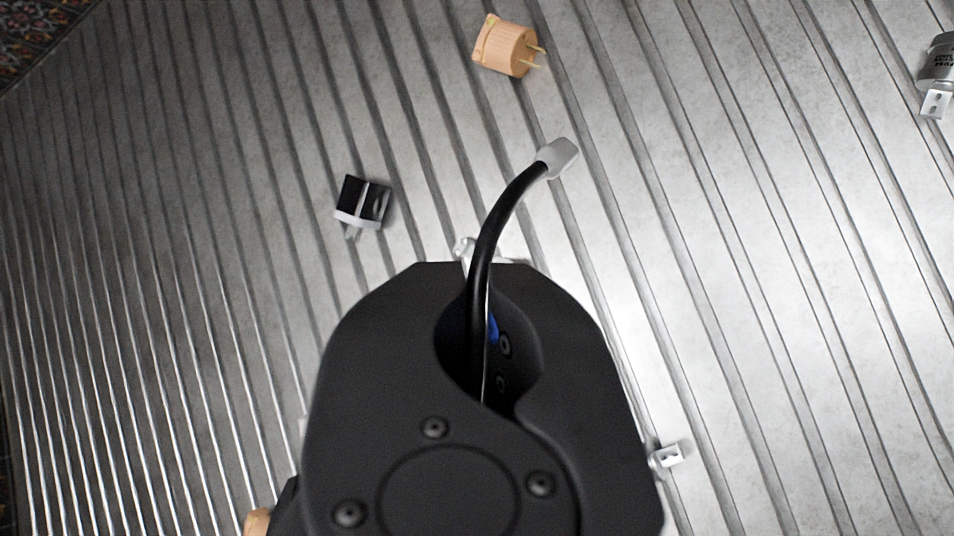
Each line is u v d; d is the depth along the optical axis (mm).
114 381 737
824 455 399
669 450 418
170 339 689
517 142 496
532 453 108
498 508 97
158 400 695
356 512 95
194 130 680
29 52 827
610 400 120
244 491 626
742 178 418
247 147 639
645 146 449
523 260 491
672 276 437
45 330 824
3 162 893
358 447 107
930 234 365
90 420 768
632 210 452
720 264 423
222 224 653
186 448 670
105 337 748
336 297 587
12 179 875
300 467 103
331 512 95
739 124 431
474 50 483
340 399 117
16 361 853
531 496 100
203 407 658
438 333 148
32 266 842
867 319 380
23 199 864
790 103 416
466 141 518
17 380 851
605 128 463
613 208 470
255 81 637
